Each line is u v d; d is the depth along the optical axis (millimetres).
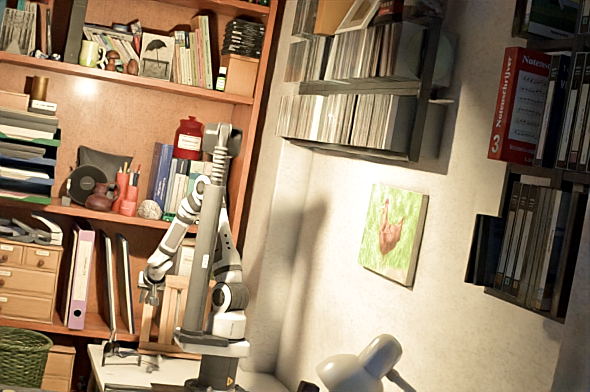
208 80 2944
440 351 1931
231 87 2971
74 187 2939
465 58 2019
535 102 1554
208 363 2343
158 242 3209
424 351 1999
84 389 2947
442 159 2057
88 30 2948
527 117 1551
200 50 2927
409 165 2218
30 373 2623
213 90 2939
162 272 2549
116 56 2836
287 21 3035
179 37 2901
